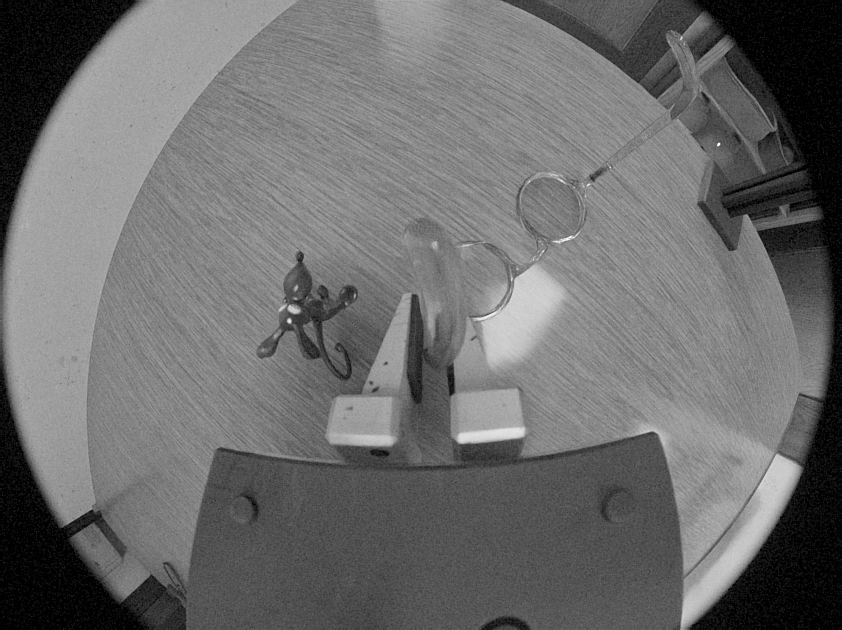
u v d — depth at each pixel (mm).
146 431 210
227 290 194
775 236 531
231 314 195
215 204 192
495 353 183
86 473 226
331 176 185
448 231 182
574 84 169
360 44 179
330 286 188
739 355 166
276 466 51
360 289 187
